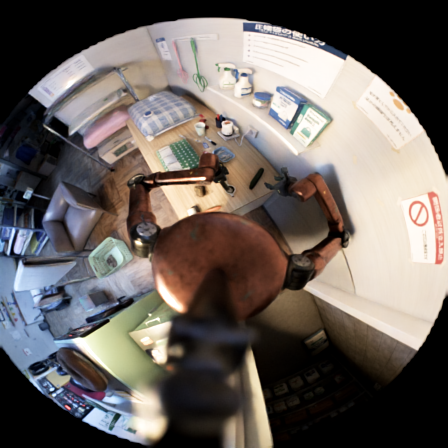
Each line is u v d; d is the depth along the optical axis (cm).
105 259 173.5
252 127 77.2
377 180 28.2
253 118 69.7
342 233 50.5
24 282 68.0
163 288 35.5
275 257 35.2
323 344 130.6
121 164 182.8
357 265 60.0
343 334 92.7
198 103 101.3
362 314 48.4
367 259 50.2
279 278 34.6
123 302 108.0
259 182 91.7
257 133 79.2
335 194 56.3
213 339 6.5
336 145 37.3
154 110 77.6
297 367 140.6
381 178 25.8
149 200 57.1
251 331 7.3
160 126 85.7
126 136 134.6
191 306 10.0
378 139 16.9
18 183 131.2
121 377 40.2
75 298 175.6
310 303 151.1
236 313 10.2
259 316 155.4
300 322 149.9
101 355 44.0
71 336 44.2
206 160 51.9
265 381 142.3
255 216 163.9
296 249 139.9
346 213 55.2
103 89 66.0
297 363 141.9
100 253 161.5
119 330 71.1
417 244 15.6
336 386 59.0
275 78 29.5
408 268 21.2
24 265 59.2
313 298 151.3
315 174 42.2
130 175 179.6
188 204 94.0
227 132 87.9
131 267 170.3
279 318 153.1
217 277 22.7
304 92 27.2
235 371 6.1
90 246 177.5
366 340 50.1
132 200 54.3
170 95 79.9
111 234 175.5
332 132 34.0
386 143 14.7
